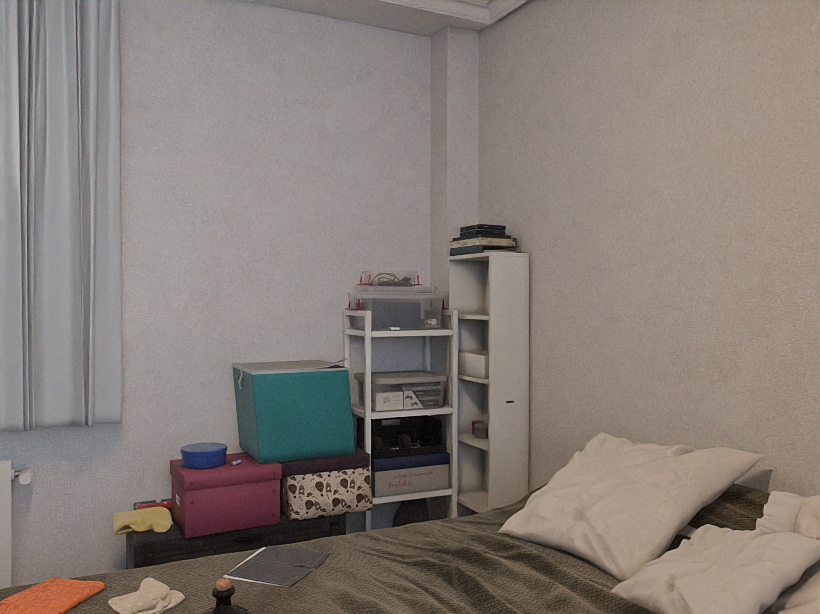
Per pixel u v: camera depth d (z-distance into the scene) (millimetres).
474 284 3147
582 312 2588
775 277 1877
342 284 3122
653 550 1668
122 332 2709
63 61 2435
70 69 2423
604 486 1865
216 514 2409
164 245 2777
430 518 3325
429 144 3315
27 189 2385
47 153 2375
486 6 3000
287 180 3003
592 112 2536
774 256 1879
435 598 1579
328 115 3085
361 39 3153
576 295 2619
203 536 2403
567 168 2664
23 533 2561
